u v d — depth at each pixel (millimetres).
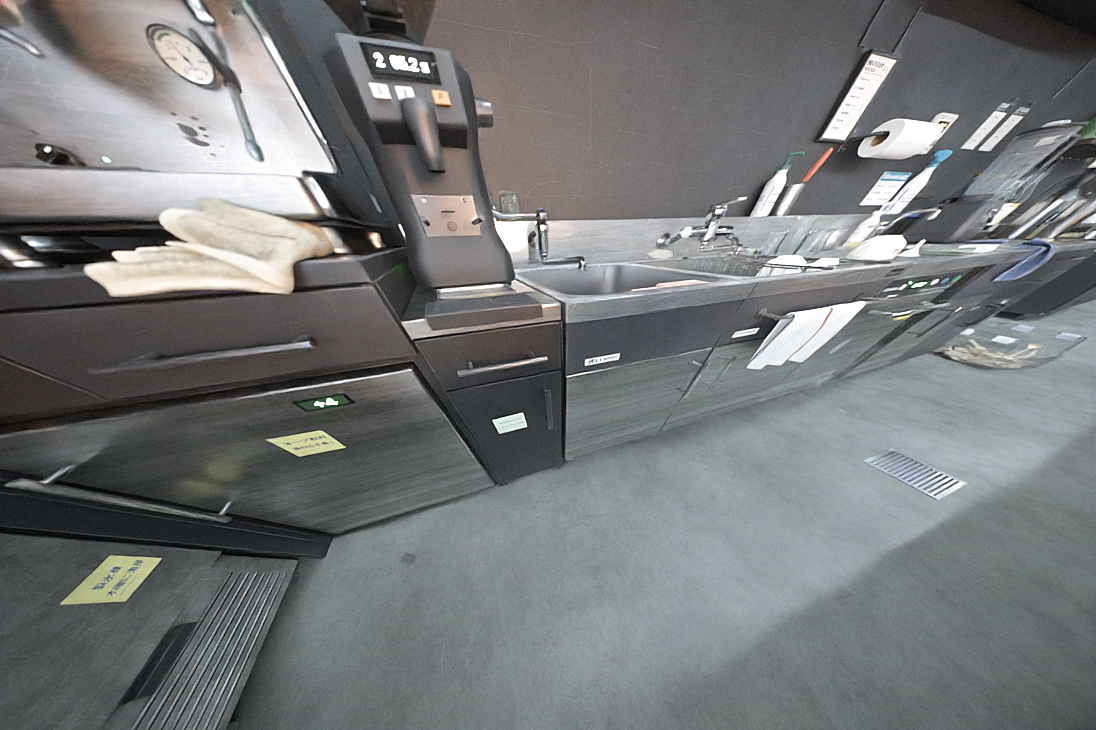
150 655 367
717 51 575
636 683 491
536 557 689
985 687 473
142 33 251
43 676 291
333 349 308
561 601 605
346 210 303
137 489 372
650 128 643
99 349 236
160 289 212
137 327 233
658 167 716
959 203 1022
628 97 586
